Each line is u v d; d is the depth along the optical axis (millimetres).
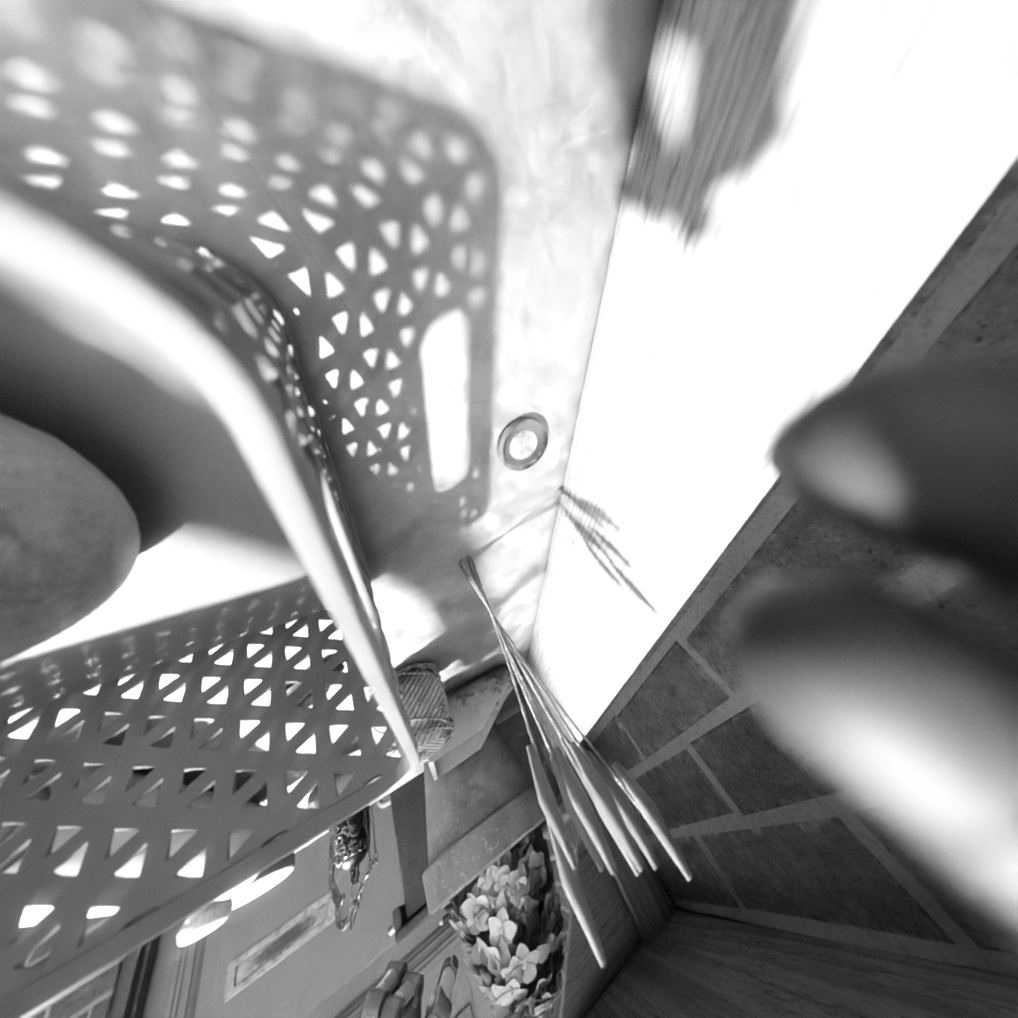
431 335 138
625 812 129
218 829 120
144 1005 990
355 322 122
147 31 71
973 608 130
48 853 111
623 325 158
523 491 231
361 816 391
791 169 91
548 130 116
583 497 226
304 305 111
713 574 234
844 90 80
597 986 351
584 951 369
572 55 108
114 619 136
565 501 250
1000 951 148
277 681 160
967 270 113
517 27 98
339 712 153
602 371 179
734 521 135
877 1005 166
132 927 101
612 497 198
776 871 249
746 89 96
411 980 222
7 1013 88
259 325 60
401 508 185
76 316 86
